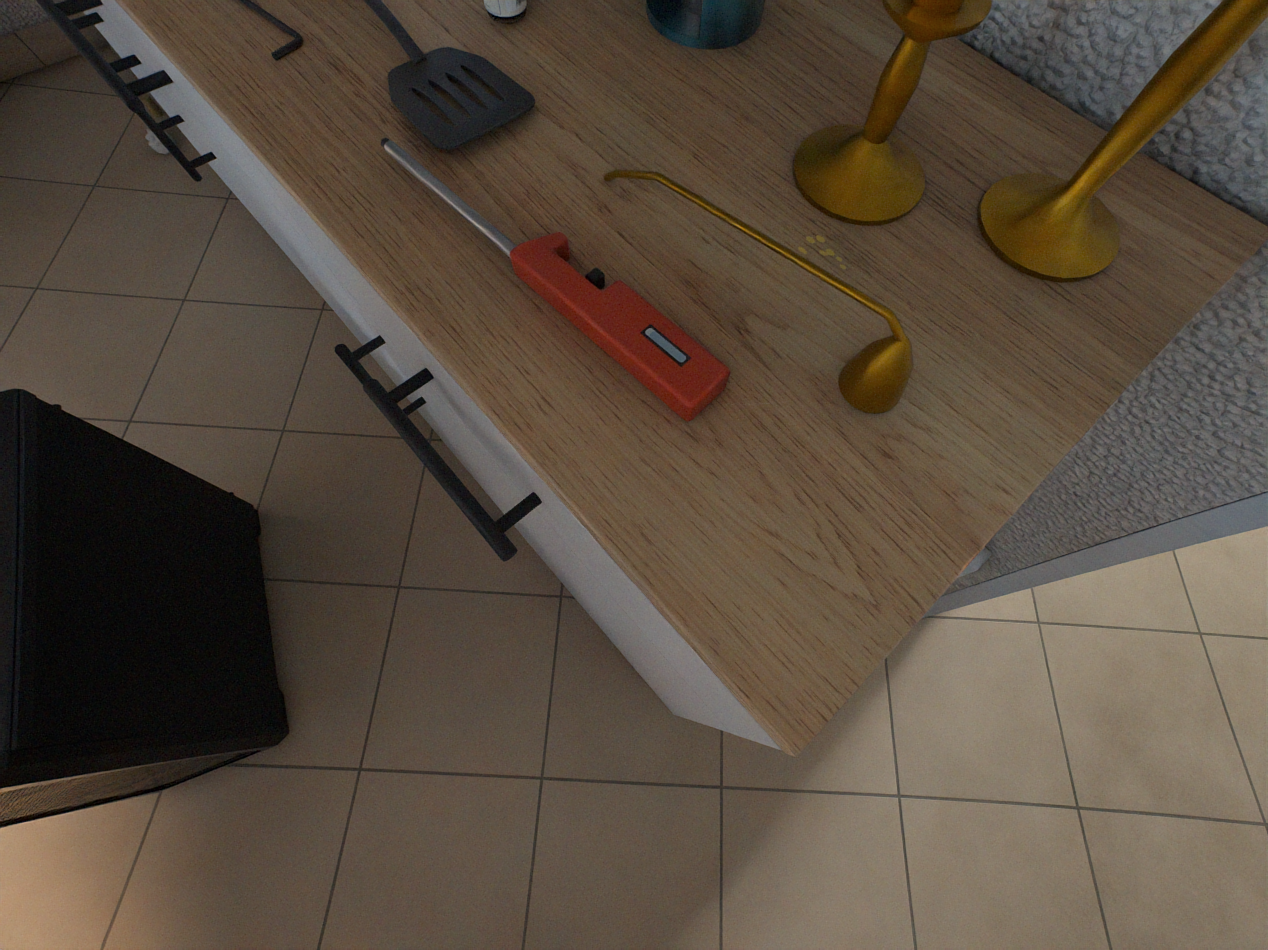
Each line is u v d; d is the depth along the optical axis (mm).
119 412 1205
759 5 420
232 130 411
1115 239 367
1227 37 264
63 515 700
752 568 284
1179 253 371
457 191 367
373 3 404
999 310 349
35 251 1346
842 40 439
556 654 1061
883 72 324
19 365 1236
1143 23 377
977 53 439
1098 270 358
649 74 416
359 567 1105
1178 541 587
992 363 335
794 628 274
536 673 1047
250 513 1098
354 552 1116
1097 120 423
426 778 978
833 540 291
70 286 1315
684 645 298
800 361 330
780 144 395
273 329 1296
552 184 373
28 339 1260
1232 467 504
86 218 1388
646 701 1037
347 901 911
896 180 370
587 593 644
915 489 303
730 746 1015
